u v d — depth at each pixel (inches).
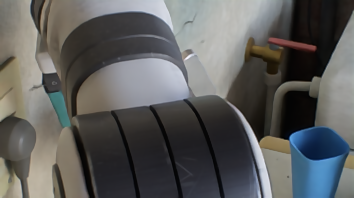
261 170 10.24
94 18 12.15
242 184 10.01
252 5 55.18
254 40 57.05
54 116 30.66
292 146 38.19
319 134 39.56
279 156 43.75
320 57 69.69
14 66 26.55
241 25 53.59
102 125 10.34
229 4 49.81
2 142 26.03
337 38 69.11
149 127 10.30
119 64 11.58
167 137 10.19
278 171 42.67
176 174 9.94
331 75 46.04
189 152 10.06
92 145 10.01
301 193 38.96
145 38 11.90
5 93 26.39
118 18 12.12
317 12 68.53
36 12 14.23
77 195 9.83
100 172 9.76
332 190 38.82
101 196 9.64
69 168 10.08
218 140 10.21
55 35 12.73
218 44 49.44
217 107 10.69
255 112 63.33
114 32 11.90
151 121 10.42
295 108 74.61
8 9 25.92
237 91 56.45
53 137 30.96
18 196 29.33
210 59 48.53
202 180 9.93
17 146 26.03
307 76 72.28
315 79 49.85
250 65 58.40
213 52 48.80
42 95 29.38
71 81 11.89
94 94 11.40
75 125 10.60
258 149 10.42
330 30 68.01
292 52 71.78
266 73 56.86
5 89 26.33
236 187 9.99
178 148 10.08
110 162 9.86
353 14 52.32
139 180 9.79
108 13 12.27
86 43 11.88
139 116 10.54
